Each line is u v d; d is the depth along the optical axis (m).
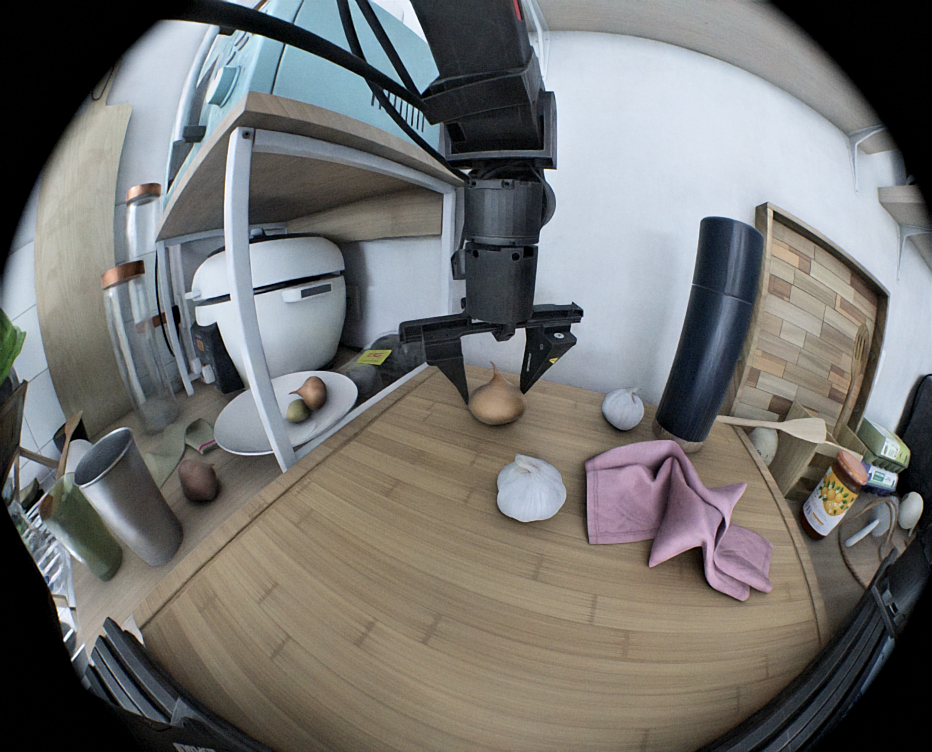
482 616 0.125
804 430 0.194
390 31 0.132
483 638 0.113
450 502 0.203
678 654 0.085
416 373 0.420
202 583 0.097
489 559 0.161
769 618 0.076
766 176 0.179
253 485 0.245
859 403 0.175
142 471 0.119
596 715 0.066
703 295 0.198
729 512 0.125
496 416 0.265
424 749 0.054
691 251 0.308
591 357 0.450
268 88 0.089
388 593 0.133
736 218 0.247
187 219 0.217
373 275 0.543
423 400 0.337
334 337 0.475
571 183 0.337
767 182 0.184
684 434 0.246
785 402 0.285
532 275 0.194
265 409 0.190
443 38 0.064
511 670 0.096
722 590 0.109
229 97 0.076
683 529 0.133
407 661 0.098
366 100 0.182
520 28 0.059
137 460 0.114
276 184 0.235
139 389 0.329
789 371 0.269
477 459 0.248
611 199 0.326
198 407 0.364
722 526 0.133
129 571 0.084
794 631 0.053
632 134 0.258
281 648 0.085
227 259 0.133
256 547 0.138
